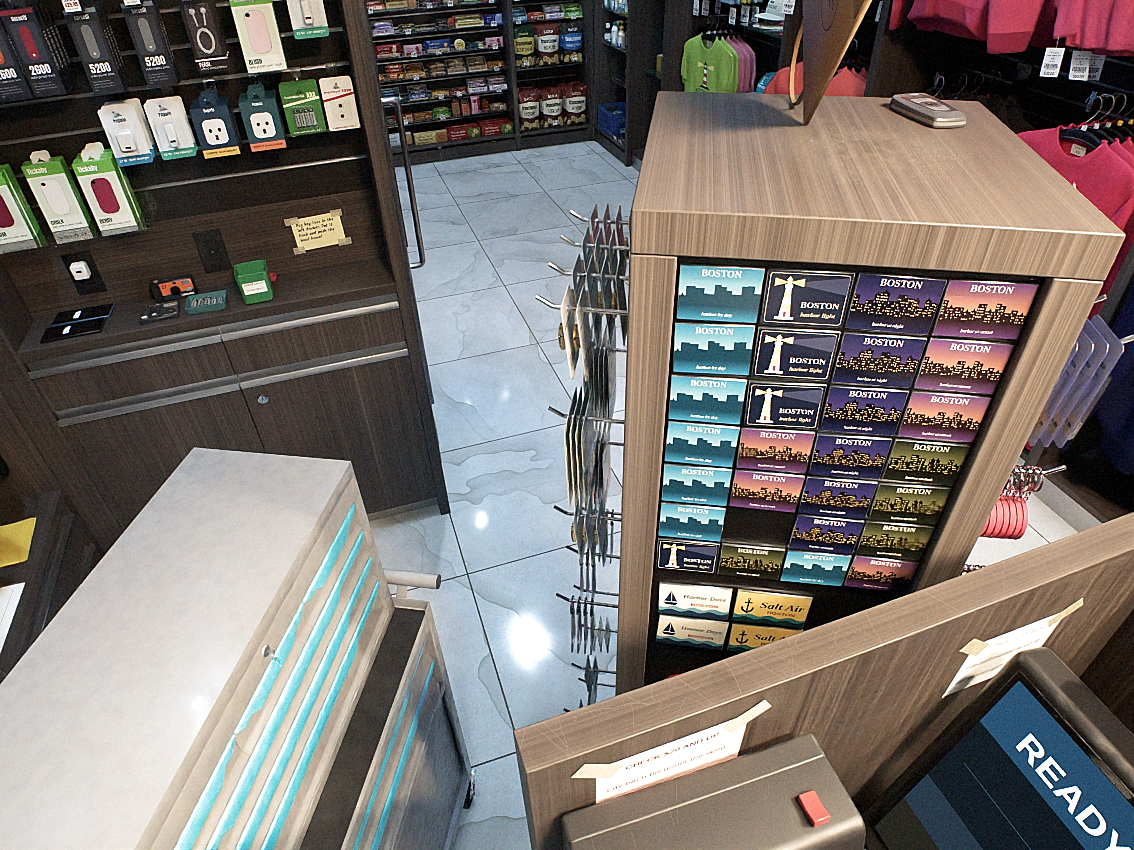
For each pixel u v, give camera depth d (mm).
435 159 5345
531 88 5475
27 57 1366
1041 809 496
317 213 1882
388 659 1185
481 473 2616
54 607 1722
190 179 1727
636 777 470
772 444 632
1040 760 499
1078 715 480
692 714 443
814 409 601
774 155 592
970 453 606
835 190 527
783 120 671
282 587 867
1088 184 1978
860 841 451
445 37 5143
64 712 731
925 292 520
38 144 1573
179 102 1518
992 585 513
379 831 1091
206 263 1857
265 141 1605
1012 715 520
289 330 1866
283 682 887
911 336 546
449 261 4006
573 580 2219
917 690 554
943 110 649
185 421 1921
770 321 556
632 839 445
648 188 537
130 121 1507
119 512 2020
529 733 436
